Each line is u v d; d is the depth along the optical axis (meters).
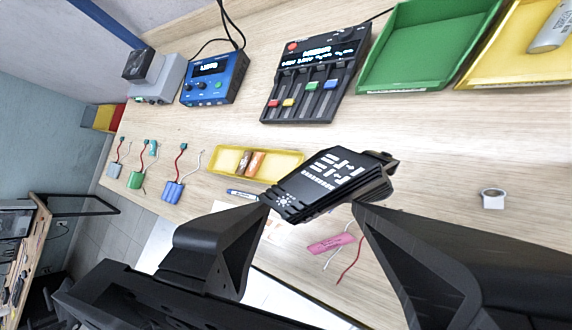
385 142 0.285
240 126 0.436
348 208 0.301
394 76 0.285
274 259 0.358
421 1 0.245
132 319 0.080
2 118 1.738
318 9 0.365
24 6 0.677
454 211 0.238
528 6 0.222
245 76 0.445
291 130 0.368
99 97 1.732
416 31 0.277
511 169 0.218
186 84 0.479
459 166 0.240
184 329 0.065
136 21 0.618
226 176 0.442
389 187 0.122
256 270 0.437
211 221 0.088
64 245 2.677
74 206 2.541
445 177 0.246
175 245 0.081
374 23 0.310
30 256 1.773
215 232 0.074
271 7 0.425
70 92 1.803
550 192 0.202
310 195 0.090
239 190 0.418
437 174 0.250
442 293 0.063
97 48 0.852
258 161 0.382
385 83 0.290
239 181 0.421
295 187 0.095
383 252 0.078
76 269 2.689
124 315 0.077
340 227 0.304
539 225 0.203
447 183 0.244
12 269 2.114
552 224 0.199
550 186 0.202
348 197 0.088
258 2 0.420
